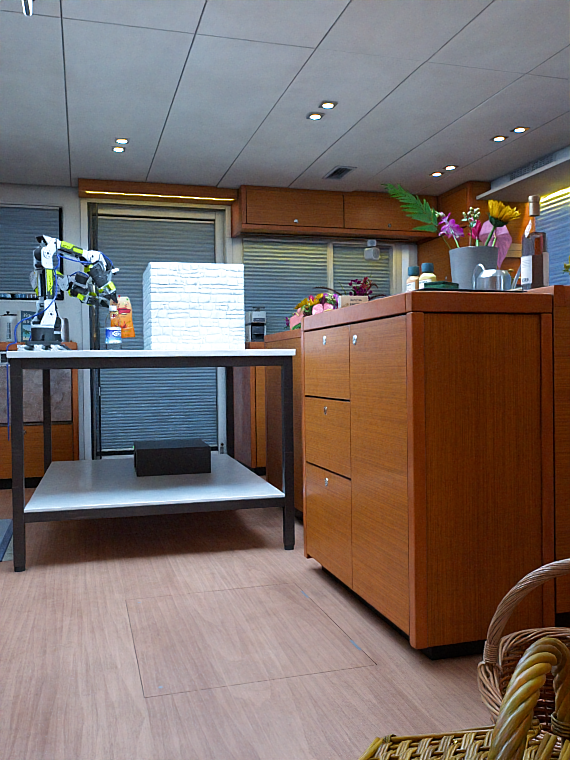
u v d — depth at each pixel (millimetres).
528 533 1806
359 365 2033
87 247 5034
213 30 2723
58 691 1615
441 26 2715
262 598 2249
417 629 1713
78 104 3460
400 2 2532
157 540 3033
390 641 1883
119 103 3454
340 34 2770
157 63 3010
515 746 557
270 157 4379
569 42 2864
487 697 1101
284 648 1845
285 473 2834
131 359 2678
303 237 5491
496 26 2721
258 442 4797
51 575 2534
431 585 1729
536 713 1343
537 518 1813
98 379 5081
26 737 1413
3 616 2115
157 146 4143
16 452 2578
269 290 5407
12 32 2718
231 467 3616
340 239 5588
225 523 3350
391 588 1845
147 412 5298
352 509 2104
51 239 3017
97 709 1526
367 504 1992
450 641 1745
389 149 4251
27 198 4929
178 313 2900
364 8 2571
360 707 1520
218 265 2943
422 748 860
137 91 3309
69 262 5012
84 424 5038
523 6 2572
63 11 2564
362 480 2025
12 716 1500
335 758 1323
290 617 2074
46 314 2990
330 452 2283
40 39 2778
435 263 5461
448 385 1738
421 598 1715
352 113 3645
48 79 3159
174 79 3178
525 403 1800
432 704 1529
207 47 2866
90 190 4798
